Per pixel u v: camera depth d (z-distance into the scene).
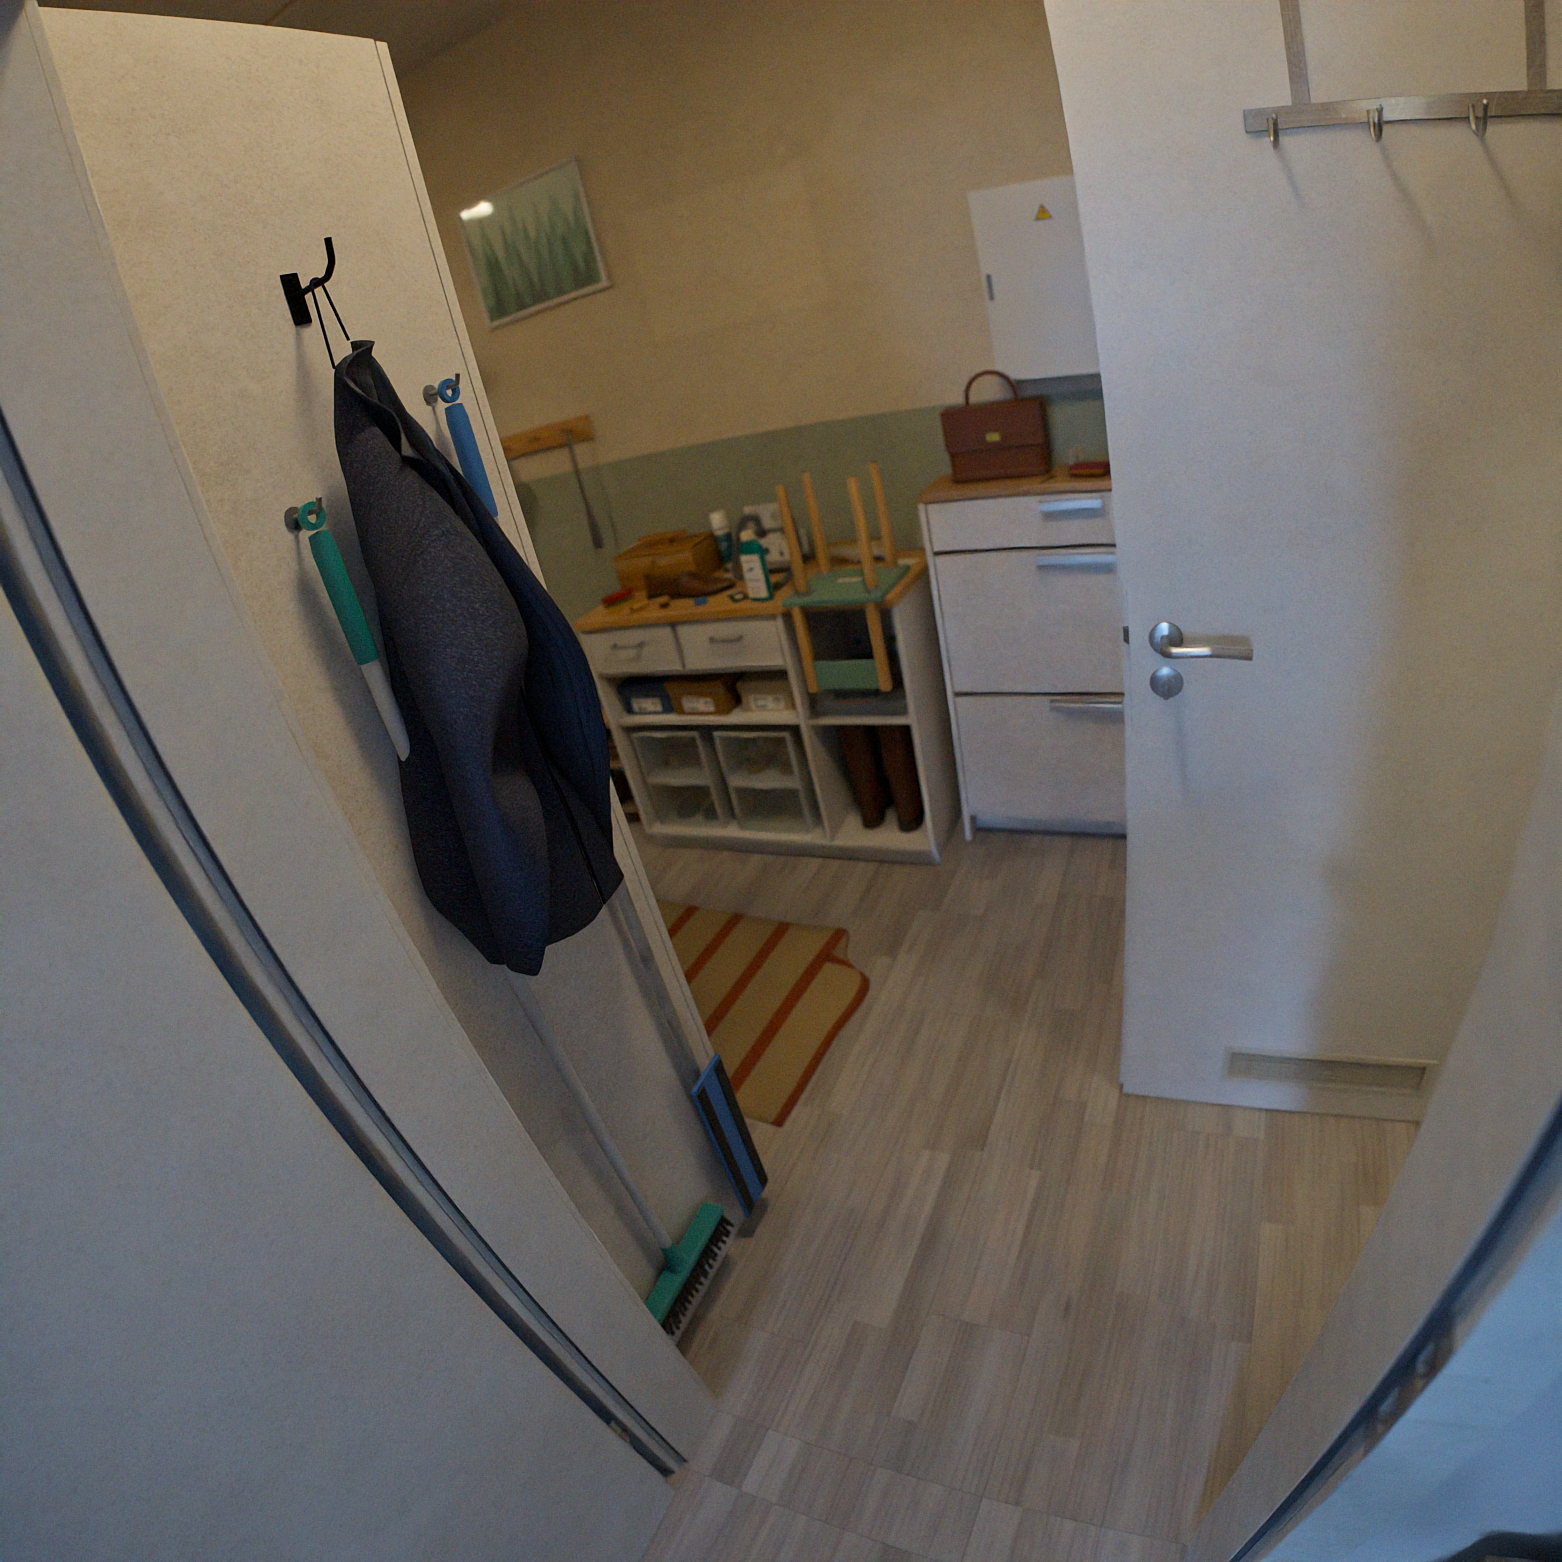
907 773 2.527
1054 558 2.057
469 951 1.011
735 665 2.461
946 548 2.189
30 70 0.366
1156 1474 1.065
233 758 0.600
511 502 1.032
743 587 2.506
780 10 1.736
